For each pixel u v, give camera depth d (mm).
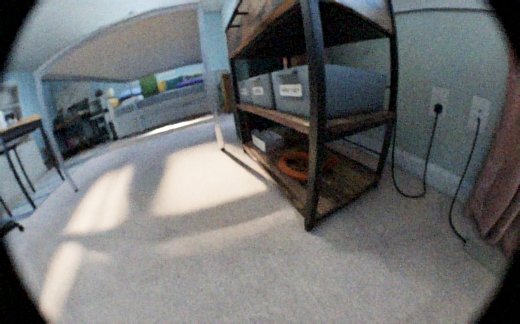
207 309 189
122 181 669
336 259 266
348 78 246
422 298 107
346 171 476
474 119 174
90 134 2289
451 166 285
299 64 762
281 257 297
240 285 241
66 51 271
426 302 95
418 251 202
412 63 337
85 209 425
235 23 415
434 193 330
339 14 191
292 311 183
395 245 245
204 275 261
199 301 203
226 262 294
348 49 585
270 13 226
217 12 2530
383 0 181
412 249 215
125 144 660
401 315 104
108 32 381
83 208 429
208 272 268
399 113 467
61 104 1569
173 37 861
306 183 452
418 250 204
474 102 160
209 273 266
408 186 405
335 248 292
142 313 147
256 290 230
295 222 386
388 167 536
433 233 218
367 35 274
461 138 235
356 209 384
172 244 335
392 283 171
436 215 257
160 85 2624
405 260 201
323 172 468
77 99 1816
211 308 192
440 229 214
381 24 206
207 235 368
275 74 335
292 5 209
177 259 293
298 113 306
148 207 474
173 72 2759
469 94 171
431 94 311
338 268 245
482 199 139
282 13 246
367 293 175
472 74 137
